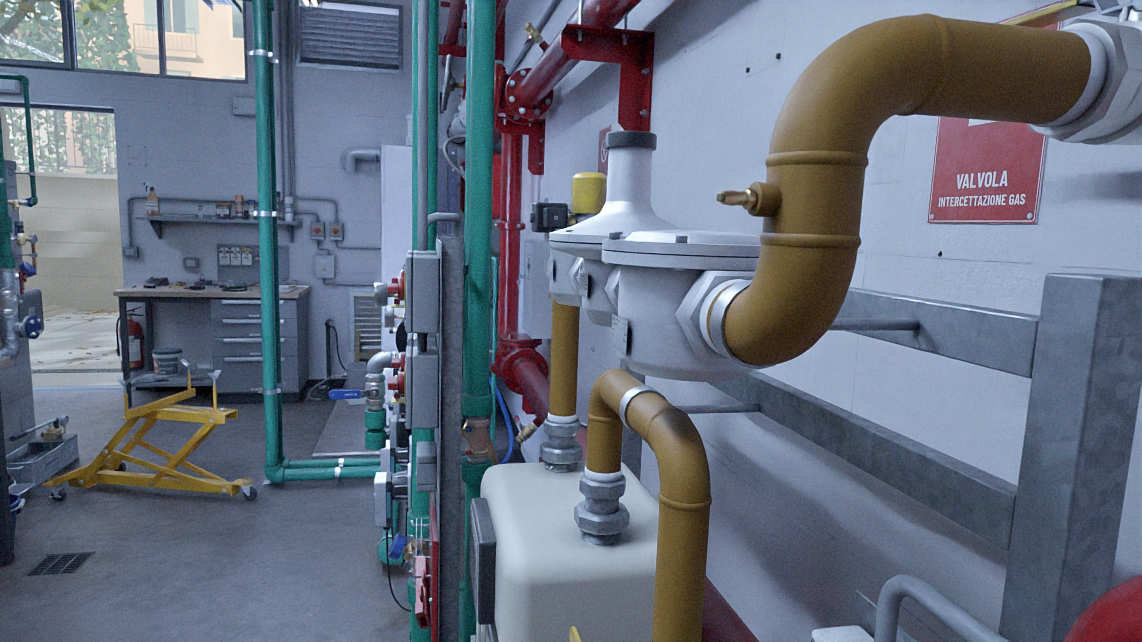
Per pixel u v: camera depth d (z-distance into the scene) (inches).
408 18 229.48
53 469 152.91
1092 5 20.41
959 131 32.53
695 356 23.15
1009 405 29.85
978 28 16.97
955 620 18.42
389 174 163.48
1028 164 28.84
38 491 144.12
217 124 221.98
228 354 211.81
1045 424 17.28
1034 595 17.58
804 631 45.59
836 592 42.13
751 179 53.04
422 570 57.64
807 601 45.25
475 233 73.14
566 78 119.64
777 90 49.23
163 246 223.78
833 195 16.48
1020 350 18.01
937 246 34.01
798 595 46.32
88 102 213.56
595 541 36.92
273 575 113.64
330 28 226.69
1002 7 30.26
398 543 72.29
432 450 60.72
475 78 71.03
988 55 16.81
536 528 38.72
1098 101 17.76
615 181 32.29
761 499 51.35
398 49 232.64
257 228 228.95
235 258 227.33
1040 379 17.43
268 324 144.17
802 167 16.57
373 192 235.02
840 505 41.75
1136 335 16.26
